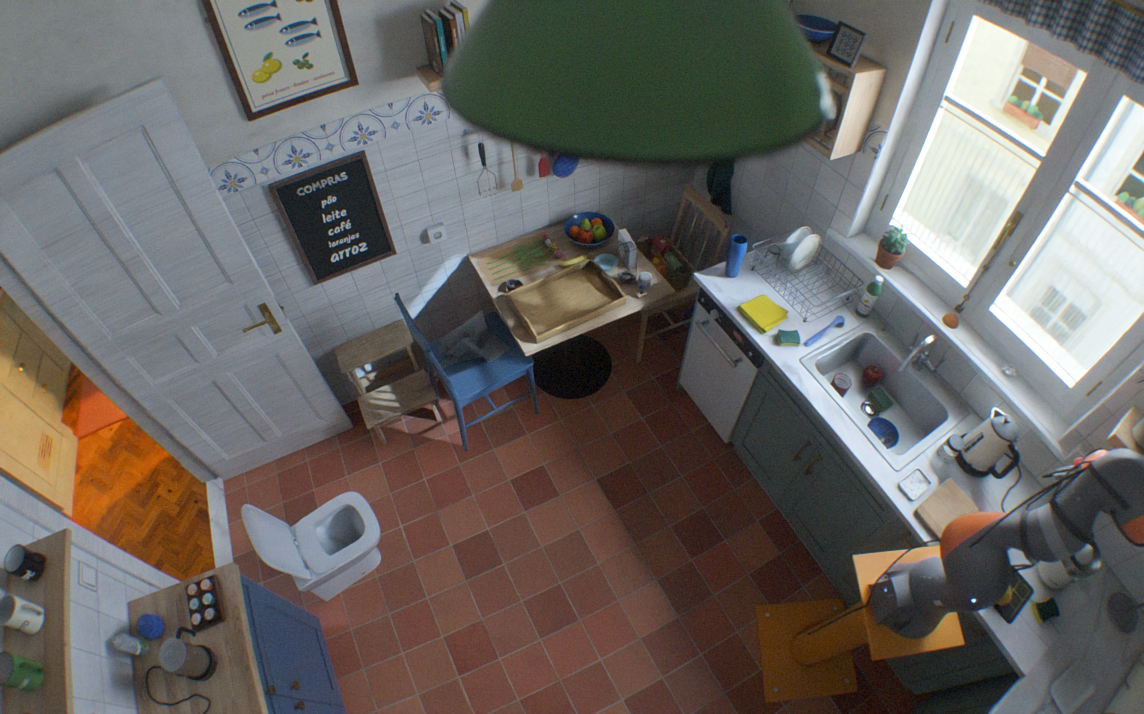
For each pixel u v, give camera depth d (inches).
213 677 52.44
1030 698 44.89
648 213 122.05
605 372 122.87
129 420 118.86
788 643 83.34
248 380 92.96
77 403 122.79
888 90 65.82
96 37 50.03
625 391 119.84
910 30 58.18
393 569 95.94
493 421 116.32
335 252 91.13
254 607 64.18
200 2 54.34
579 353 126.18
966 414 70.47
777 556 94.17
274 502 104.85
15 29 43.48
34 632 35.51
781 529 97.49
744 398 92.97
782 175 93.79
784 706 76.98
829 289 88.13
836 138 70.16
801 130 14.00
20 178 49.95
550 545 98.41
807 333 82.10
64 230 57.87
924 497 63.17
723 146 13.20
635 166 13.36
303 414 106.15
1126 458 31.80
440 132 85.18
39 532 46.68
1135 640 45.80
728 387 96.86
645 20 12.39
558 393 119.81
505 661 85.01
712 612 88.62
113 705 45.51
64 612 37.34
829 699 76.72
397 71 74.55
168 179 61.87
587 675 83.04
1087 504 33.92
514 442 112.86
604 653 85.31
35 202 53.20
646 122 12.96
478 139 89.42
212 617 55.96
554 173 99.26
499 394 120.72
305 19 62.51
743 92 12.98
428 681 82.84
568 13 12.85
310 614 82.86
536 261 104.36
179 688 51.17
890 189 77.70
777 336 81.50
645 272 97.88
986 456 61.43
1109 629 47.58
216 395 91.45
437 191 93.19
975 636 55.91
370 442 113.86
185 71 59.31
